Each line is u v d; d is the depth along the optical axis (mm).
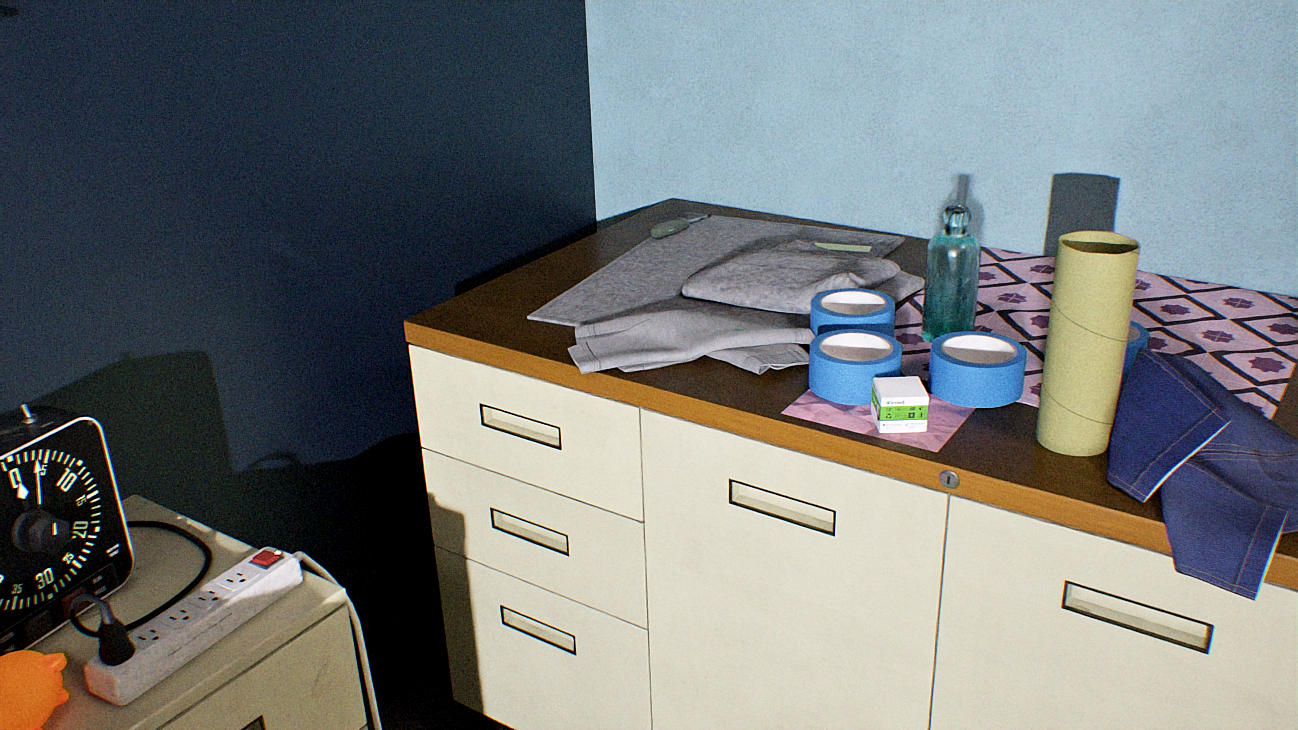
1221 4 1478
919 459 1189
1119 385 1168
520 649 1690
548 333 1514
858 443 1225
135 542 1350
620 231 1892
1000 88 1673
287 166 1578
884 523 1245
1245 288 1583
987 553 1186
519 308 1597
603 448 1445
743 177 1970
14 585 1141
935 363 1300
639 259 1752
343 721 1296
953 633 1246
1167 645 1110
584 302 1599
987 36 1657
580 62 2048
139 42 1367
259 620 1207
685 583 1449
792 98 1865
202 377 1537
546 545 1575
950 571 1220
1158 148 1581
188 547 1337
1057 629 1172
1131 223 1637
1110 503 1098
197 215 1480
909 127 1771
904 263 1713
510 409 1516
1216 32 1492
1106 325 1121
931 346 1317
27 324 1327
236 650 1163
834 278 1492
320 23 1574
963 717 1279
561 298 1615
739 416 1302
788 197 1934
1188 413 1129
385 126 1707
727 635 1440
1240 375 1336
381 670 1946
